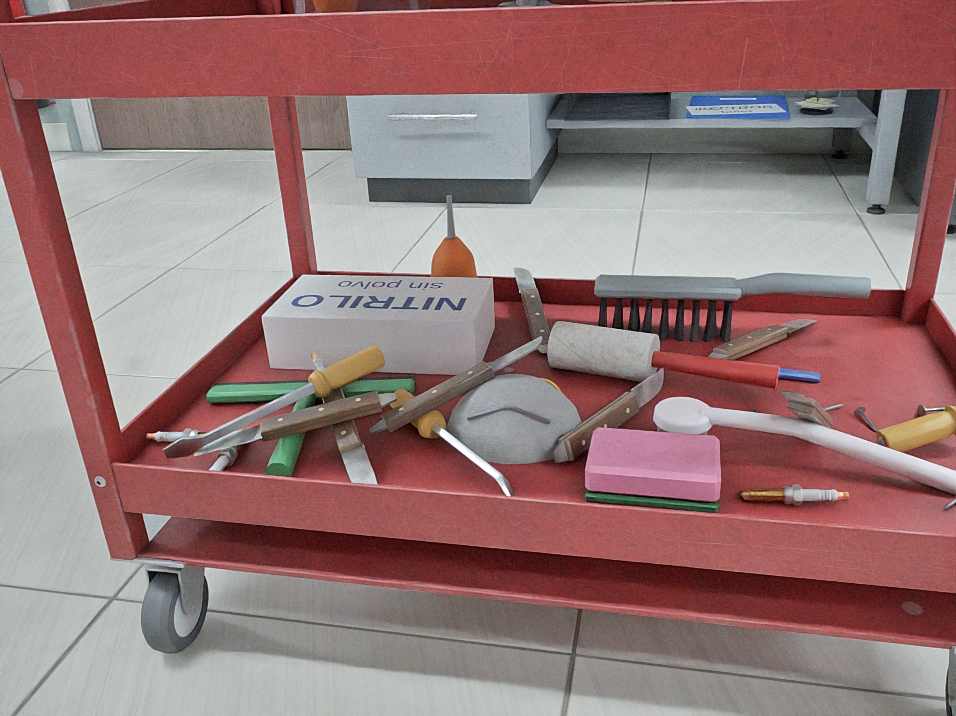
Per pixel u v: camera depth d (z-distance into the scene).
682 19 0.470
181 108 2.701
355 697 0.733
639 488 0.657
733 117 2.042
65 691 0.754
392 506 0.656
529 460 0.726
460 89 0.511
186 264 1.766
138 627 0.821
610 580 0.684
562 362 0.860
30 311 1.568
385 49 0.510
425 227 1.918
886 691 0.716
